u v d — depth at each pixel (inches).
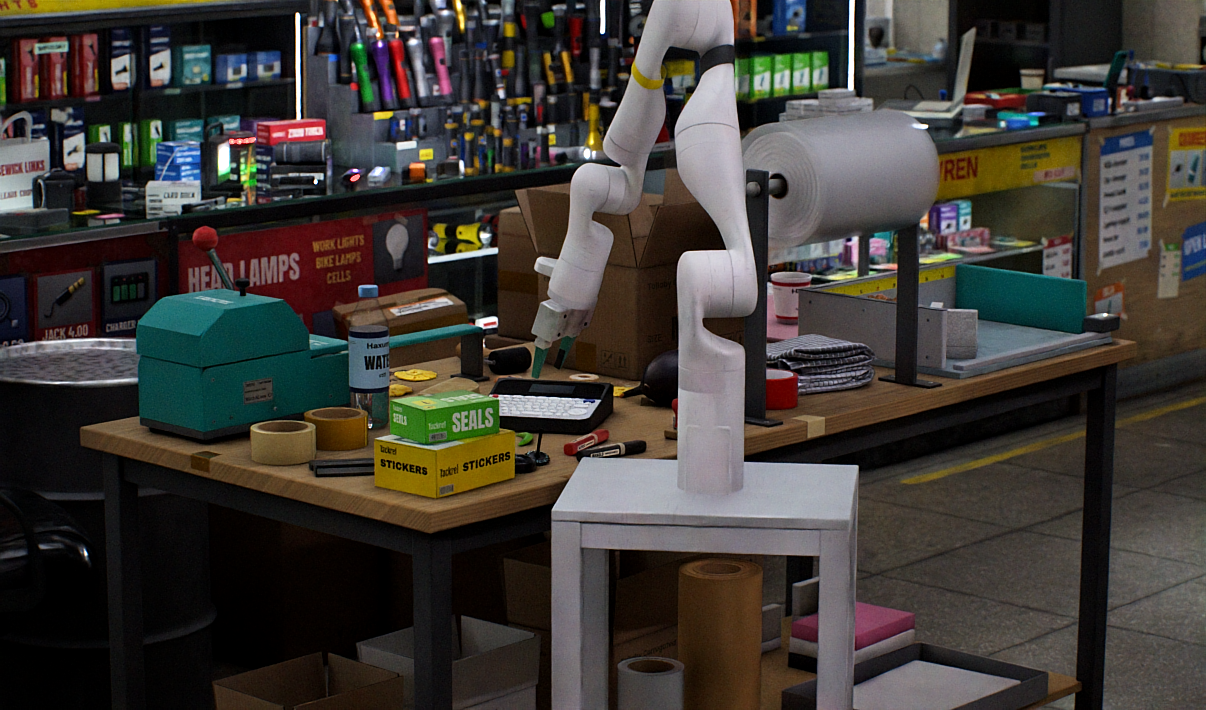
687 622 187.30
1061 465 320.43
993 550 283.67
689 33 162.49
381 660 191.12
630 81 166.08
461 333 192.53
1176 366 363.48
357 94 275.05
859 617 218.75
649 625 199.30
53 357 229.17
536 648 194.75
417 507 159.49
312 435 170.21
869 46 493.24
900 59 479.41
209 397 174.04
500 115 283.59
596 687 167.21
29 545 194.81
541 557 205.36
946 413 195.70
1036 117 336.18
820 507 154.82
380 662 191.24
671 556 208.24
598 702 167.36
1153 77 364.36
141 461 177.52
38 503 208.27
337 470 167.24
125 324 240.47
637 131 166.72
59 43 305.02
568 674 155.59
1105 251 347.81
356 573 245.77
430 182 265.14
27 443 217.39
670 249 194.52
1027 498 305.08
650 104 165.71
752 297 156.24
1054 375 202.65
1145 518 296.48
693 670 187.45
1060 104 338.20
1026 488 309.56
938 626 257.25
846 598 153.16
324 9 276.89
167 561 221.46
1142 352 357.06
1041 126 333.76
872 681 210.73
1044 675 209.59
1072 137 339.18
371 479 165.99
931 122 330.34
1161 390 361.58
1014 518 296.47
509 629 196.53
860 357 192.67
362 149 274.20
